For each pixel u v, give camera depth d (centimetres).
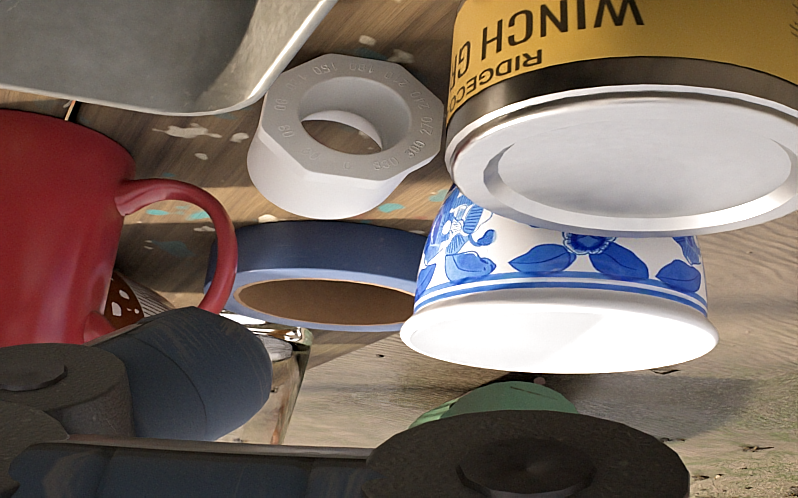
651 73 18.8
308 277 39.9
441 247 29.7
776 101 18.9
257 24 21.3
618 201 24.2
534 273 27.3
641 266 27.5
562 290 26.9
